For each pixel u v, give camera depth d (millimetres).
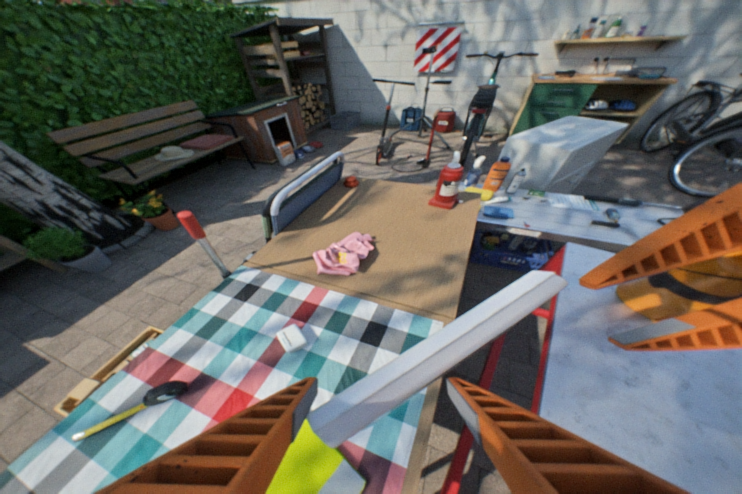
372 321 588
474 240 1742
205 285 1574
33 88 1726
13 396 1114
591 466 63
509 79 3075
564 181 1675
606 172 2513
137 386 498
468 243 787
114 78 2129
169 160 2213
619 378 508
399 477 381
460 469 738
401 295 643
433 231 840
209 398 476
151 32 2216
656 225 1167
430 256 749
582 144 1373
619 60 2637
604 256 772
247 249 1826
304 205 980
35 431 1009
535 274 141
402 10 2911
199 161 3158
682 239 142
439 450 911
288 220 917
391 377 112
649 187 2256
